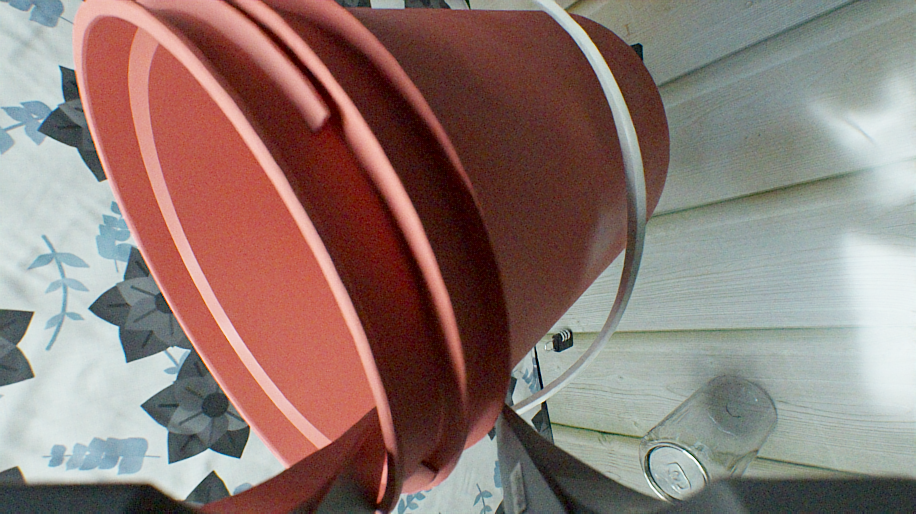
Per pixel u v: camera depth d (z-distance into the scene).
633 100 0.192
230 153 0.202
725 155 0.460
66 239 0.345
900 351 0.384
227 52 0.093
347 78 0.103
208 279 0.212
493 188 0.119
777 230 0.436
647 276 0.539
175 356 0.382
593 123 0.164
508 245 0.123
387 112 0.104
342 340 0.234
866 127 0.380
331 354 0.227
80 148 0.360
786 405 0.451
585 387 0.627
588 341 0.613
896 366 0.387
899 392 0.388
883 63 0.367
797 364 0.440
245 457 0.408
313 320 0.235
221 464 0.394
